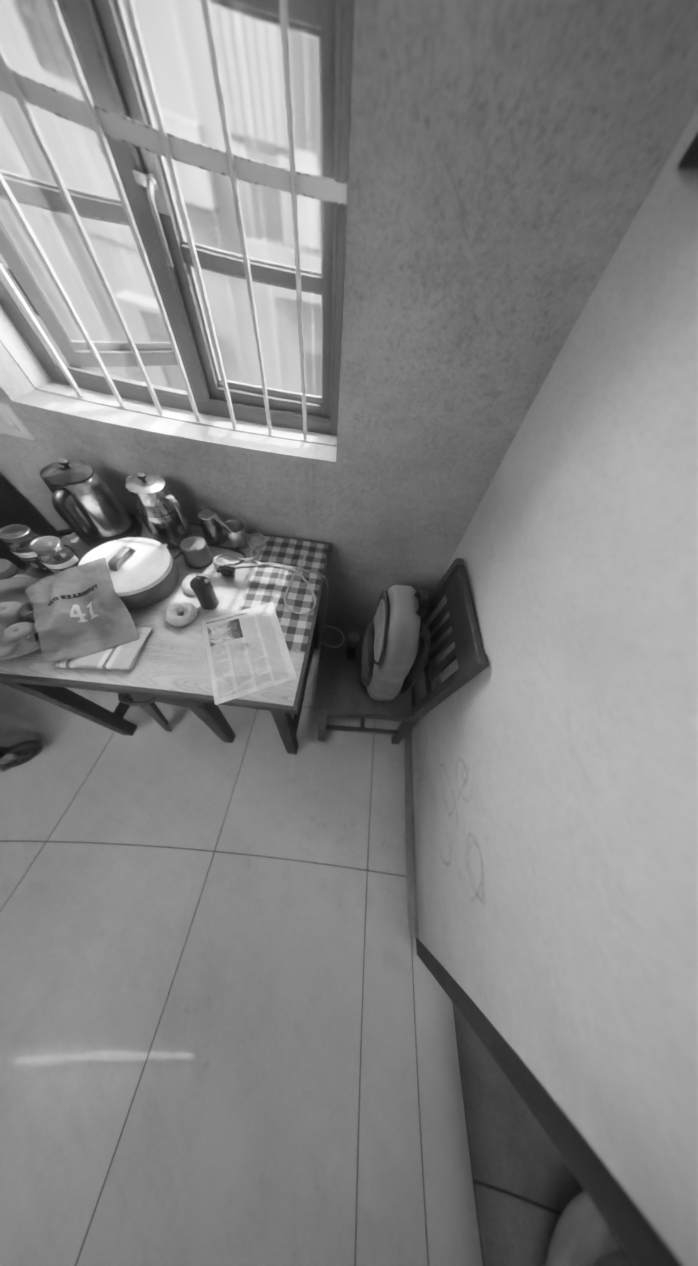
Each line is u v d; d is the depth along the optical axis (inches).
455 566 37.76
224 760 54.02
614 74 19.88
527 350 27.20
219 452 36.82
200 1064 37.90
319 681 45.50
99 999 39.85
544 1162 37.40
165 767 52.84
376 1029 39.77
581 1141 18.87
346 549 46.82
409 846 47.23
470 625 32.84
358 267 24.59
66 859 46.02
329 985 41.07
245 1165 35.57
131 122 24.80
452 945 31.83
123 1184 35.08
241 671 32.43
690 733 13.50
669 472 16.00
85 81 25.58
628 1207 16.85
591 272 24.17
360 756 56.12
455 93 20.20
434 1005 41.11
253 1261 33.88
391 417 31.80
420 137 21.04
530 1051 21.27
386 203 22.59
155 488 36.27
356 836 49.34
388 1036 39.62
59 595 31.94
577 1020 18.01
